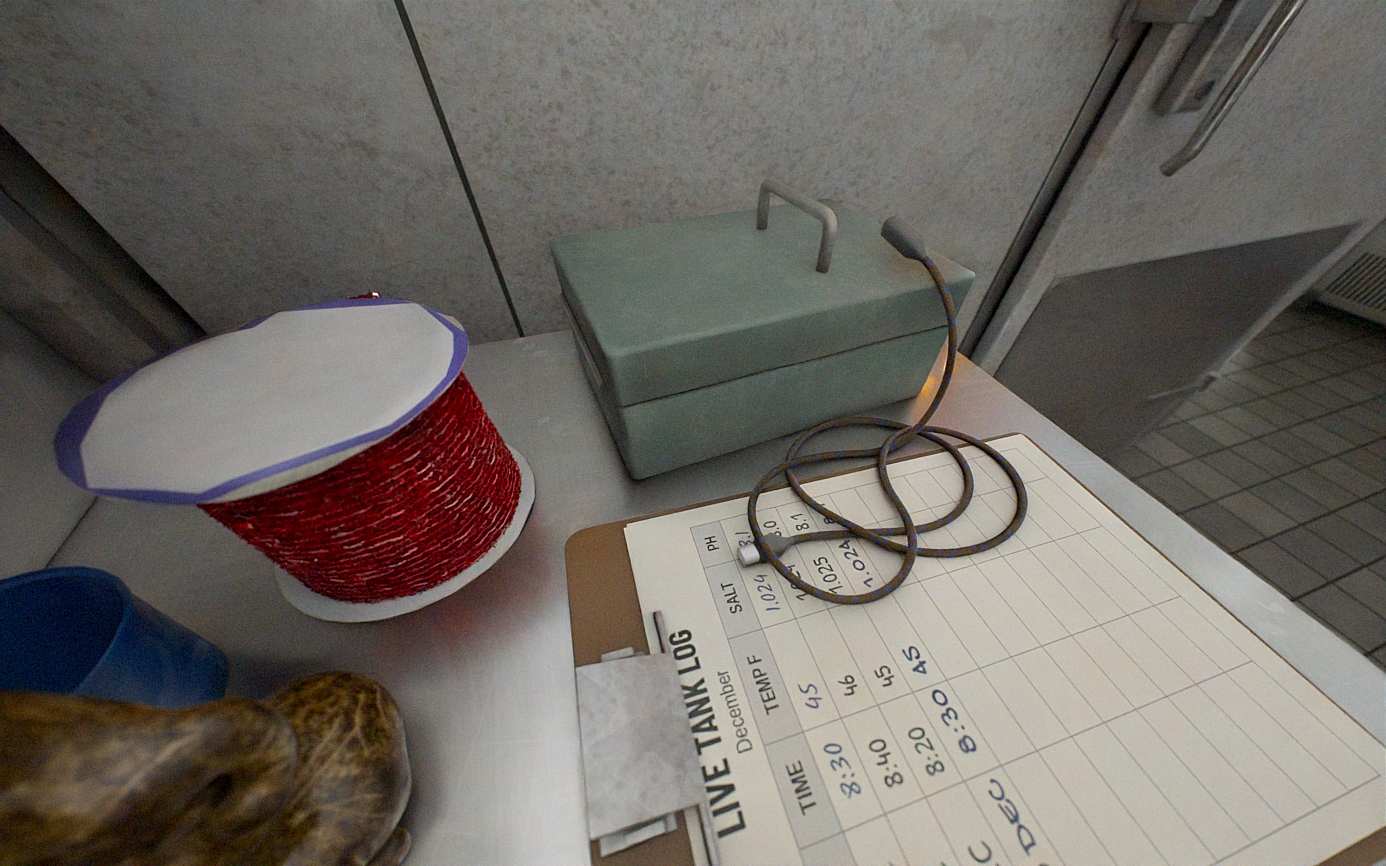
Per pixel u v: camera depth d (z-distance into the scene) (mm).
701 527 249
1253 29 516
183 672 175
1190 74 539
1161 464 1512
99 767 94
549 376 355
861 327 260
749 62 441
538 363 367
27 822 87
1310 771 172
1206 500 1405
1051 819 162
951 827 160
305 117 370
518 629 214
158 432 160
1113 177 644
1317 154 753
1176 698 190
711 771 171
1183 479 1465
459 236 467
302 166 390
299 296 459
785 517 254
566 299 309
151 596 225
